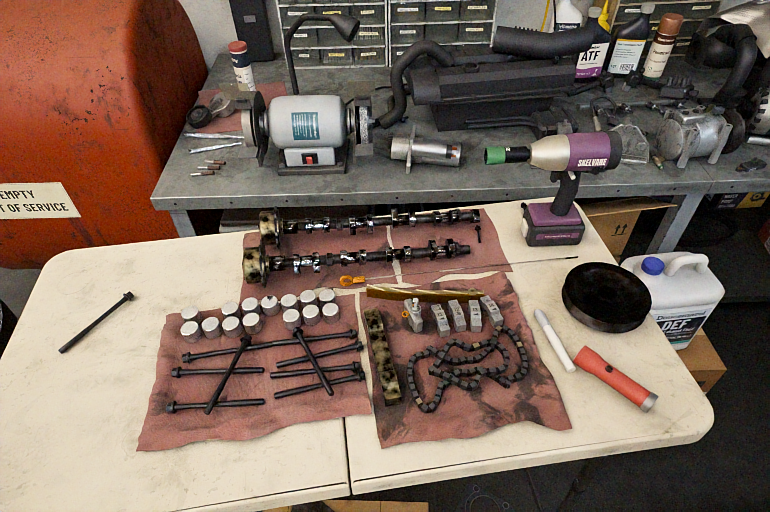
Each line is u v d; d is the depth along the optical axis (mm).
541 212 1089
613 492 1609
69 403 876
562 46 1486
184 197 1379
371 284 1050
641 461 1675
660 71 1753
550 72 1485
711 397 1832
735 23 1613
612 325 919
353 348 925
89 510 755
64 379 909
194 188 1405
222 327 979
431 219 1142
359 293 1034
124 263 1108
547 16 1953
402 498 1604
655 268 1393
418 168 1454
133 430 839
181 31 1752
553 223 1074
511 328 965
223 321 956
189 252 1128
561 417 830
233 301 1027
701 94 1712
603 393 870
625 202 1568
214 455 806
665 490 1612
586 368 881
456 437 807
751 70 1682
